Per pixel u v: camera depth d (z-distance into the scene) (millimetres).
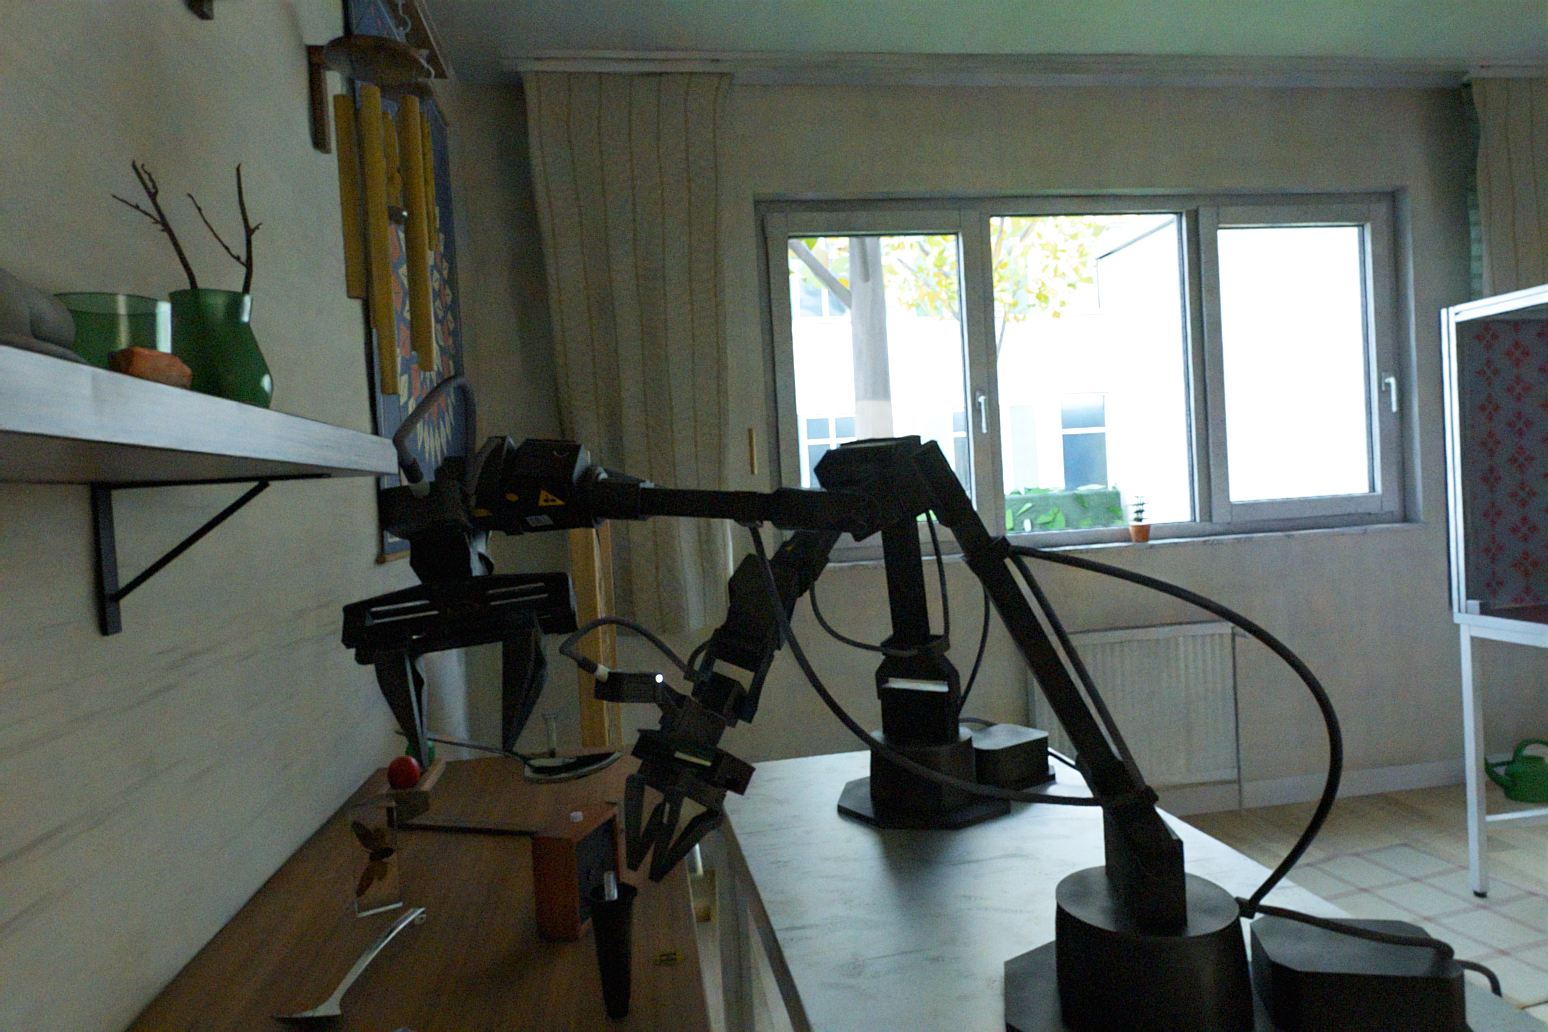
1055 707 671
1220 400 3450
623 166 2861
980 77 3174
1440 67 3284
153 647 916
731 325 3131
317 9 1564
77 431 419
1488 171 3299
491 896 1053
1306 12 2849
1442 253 3510
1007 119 3257
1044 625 3309
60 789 759
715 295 2926
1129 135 3323
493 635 666
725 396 2943
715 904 2881
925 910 873
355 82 1715
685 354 2900
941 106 3222
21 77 766
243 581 1133
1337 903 2643
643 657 3109
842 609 3203
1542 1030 640
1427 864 2860
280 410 1287
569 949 917
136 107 948
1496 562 2689
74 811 775
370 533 1682
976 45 2939
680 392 2886
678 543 2855
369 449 882
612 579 2730
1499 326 2667
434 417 2242
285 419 672
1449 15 2922
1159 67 3133
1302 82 3374
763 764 1372
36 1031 712
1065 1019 670
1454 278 3519
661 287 2861
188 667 983
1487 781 3559
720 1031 2198
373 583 1682
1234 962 641
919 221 3274
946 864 976
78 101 845
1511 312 2616
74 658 788
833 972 771
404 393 1957
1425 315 3504
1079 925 663
